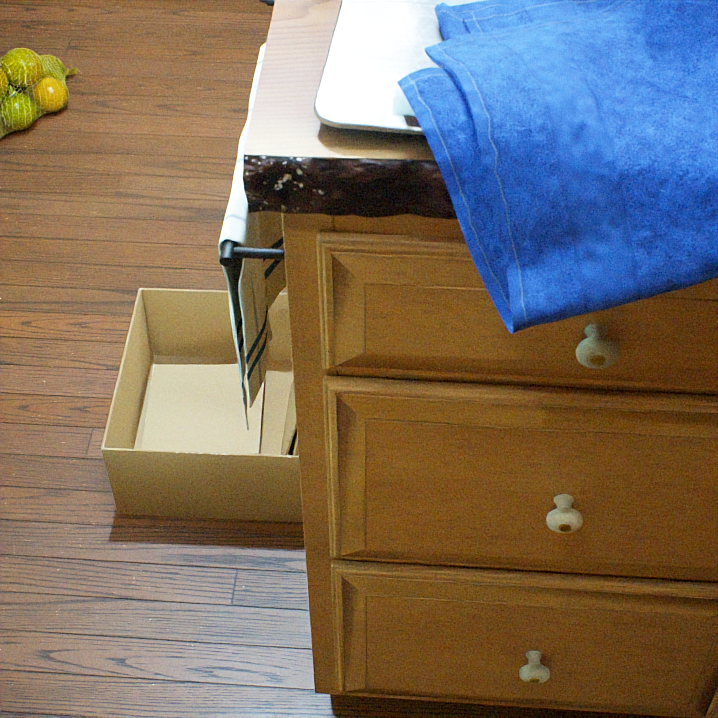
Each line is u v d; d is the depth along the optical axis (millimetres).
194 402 1925
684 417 1069
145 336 1950
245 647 1684
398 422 1094
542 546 1216
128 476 1754
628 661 1365
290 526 1808
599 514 1171
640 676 1386
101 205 2254
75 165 2326
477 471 1137
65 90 2401
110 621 1711
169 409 1916
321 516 1242
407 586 1295
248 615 1715
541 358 1020
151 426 1896
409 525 1207
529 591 1286
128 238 2198
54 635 1698
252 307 1120
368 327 1009
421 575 1285
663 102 877
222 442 1875
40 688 1648
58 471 1875
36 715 1623
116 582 1750
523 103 853
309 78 955
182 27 2606
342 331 1021
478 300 977
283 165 896
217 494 1773
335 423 1113
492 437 1099
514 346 1012
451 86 878
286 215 954
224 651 1680
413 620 1335
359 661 1414
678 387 1048
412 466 1138
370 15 976
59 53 2550
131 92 2465
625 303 872
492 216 877
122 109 2432
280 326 1950
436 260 957
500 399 1073
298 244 975
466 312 988
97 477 1867
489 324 996
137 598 1734
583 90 867
